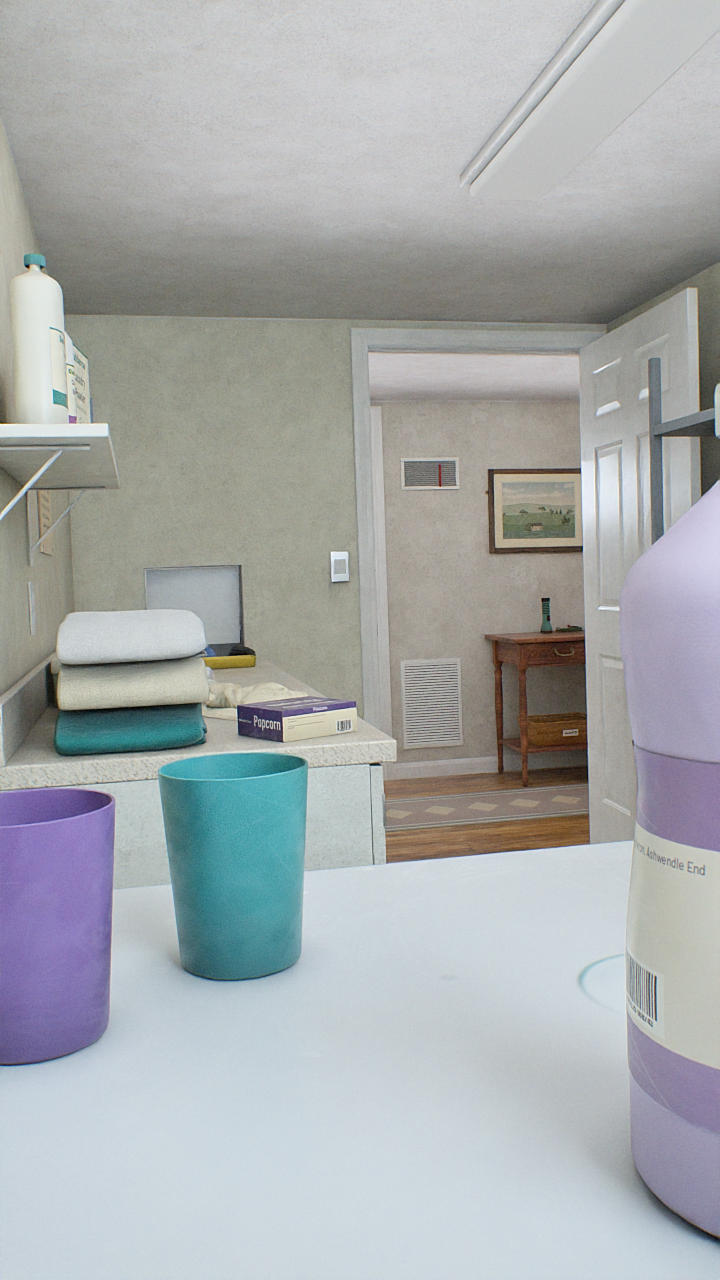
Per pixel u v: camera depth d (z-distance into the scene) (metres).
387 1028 0.426
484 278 3.456
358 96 2.107
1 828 0.391
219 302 3.641
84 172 2.448
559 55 1.942
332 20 1.815
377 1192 0.313
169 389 3.821
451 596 5.958
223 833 0.471
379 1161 0.330
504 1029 0.421
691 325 3.274
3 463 1.804
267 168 2.462
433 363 4.839
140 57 1.920
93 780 1.534
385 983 0.473
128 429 3.796
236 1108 0.366
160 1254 0.288
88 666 1.599
